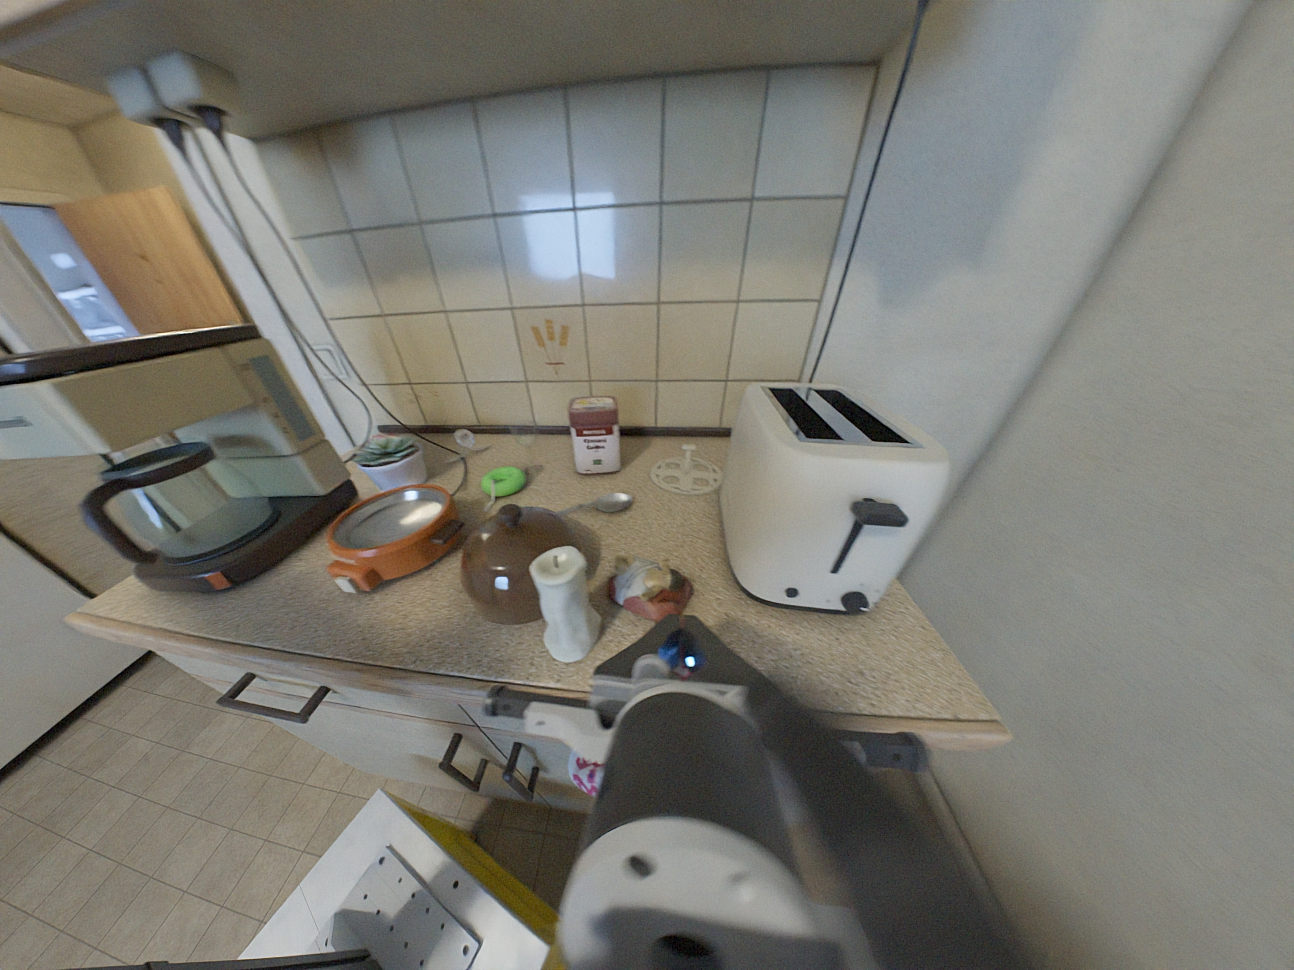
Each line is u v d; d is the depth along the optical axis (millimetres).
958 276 520
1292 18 288
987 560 676
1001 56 374
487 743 445
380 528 412
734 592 361
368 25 305
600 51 374
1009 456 637
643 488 554
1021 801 564
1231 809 323
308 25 294
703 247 535
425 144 488
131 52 283
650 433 739
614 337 635
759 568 318
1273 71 301
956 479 739
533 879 684
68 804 740
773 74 410
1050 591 553
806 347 608
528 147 481
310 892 389
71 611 911
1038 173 434
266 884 657
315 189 534
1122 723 438
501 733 405
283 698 451
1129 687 435
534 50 366
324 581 389
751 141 453
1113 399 472
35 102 1569
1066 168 425
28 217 2204
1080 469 516
